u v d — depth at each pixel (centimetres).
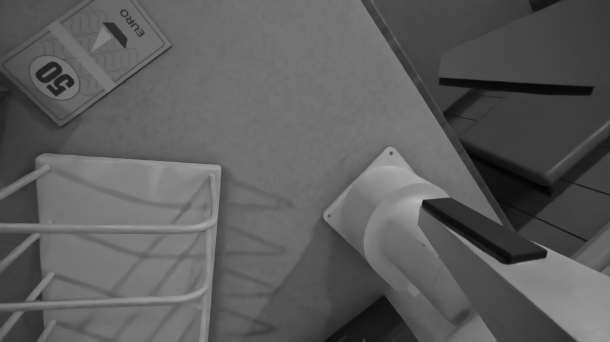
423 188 39.1
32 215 35.4
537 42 5.8
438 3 86.7
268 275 45.4
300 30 37.5
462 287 7.9
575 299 6.1
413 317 55.3
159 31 33.6
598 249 62.2
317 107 40.6
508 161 72.6
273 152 40.7
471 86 7.9
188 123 37.1
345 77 40.5
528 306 6.0
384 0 82.7
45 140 33.8
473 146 80.7
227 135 38.6
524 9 94.2
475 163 98.9
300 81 39.2
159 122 36.2
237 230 42.3
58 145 34.2
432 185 39.3
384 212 38.5
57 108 33.1
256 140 39.7
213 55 35.8
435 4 86.6
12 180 34.0
